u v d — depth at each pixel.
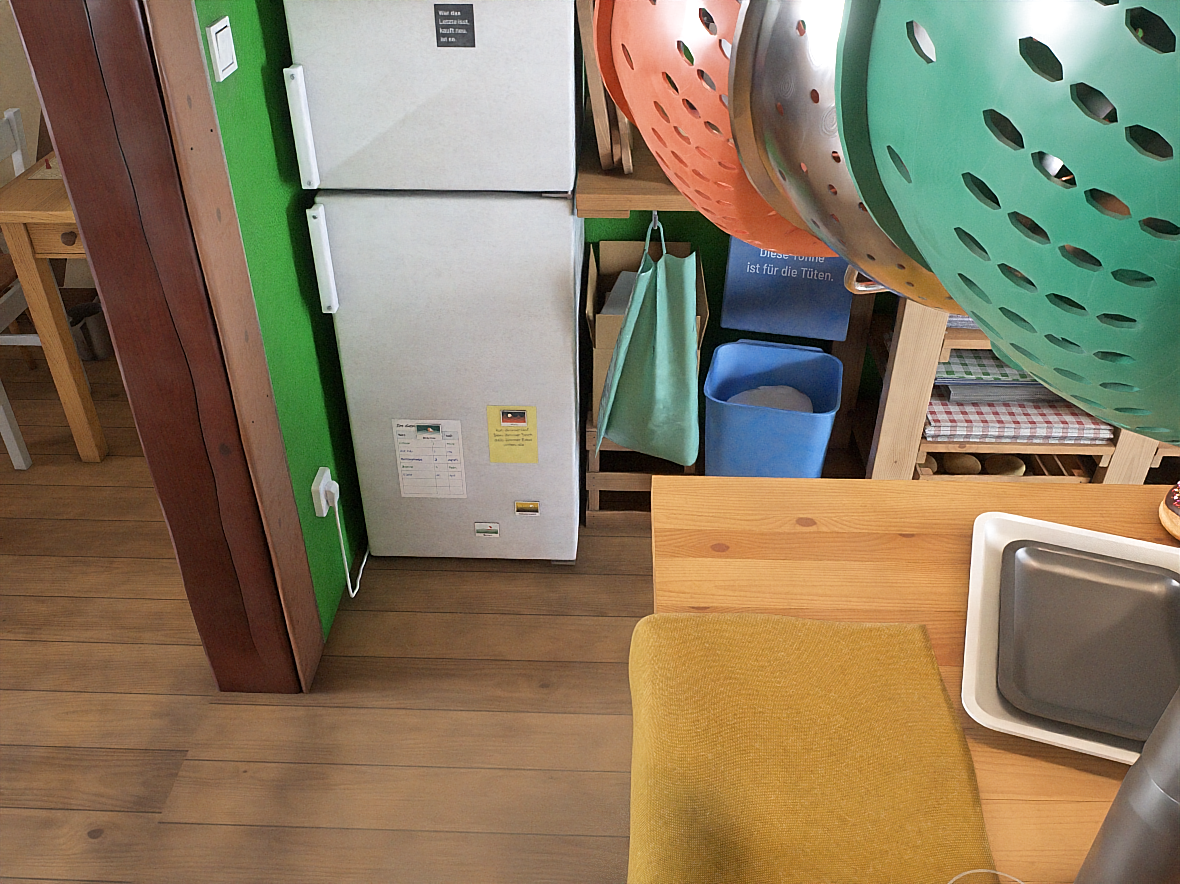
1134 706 0.916
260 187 1.753
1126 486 1.198
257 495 1.798
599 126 1.864
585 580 2.380
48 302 2.491
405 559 2.440
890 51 0.264
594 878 1.752
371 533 2.342
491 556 2.371
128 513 2.583
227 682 2.080
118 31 1.351
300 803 1.875
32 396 3.047
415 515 2.308
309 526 2.077
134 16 1.340
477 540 2.345
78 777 1.920
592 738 2.001
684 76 0.438
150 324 1.606
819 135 0.365
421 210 1.890
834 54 0.344
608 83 0.528
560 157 1.824
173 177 1.467
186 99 1.451
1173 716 0.635
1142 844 0.671
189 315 1.595
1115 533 1.126
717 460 2.311
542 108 1.775
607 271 2.563
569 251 1.928
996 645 0.982
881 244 0.379
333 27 1.708
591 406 2.451
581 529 2.535
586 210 1.874
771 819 0.824
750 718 0.910
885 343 2.495
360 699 2.081
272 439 1.847
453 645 2.207
